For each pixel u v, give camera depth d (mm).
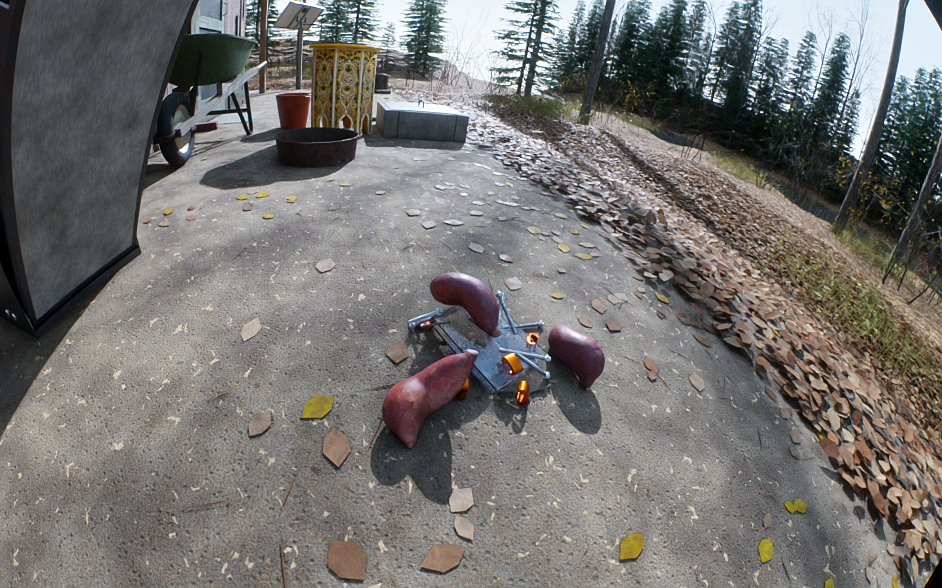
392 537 392
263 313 698
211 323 644
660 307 947
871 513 376
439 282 680
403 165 1715
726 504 451
